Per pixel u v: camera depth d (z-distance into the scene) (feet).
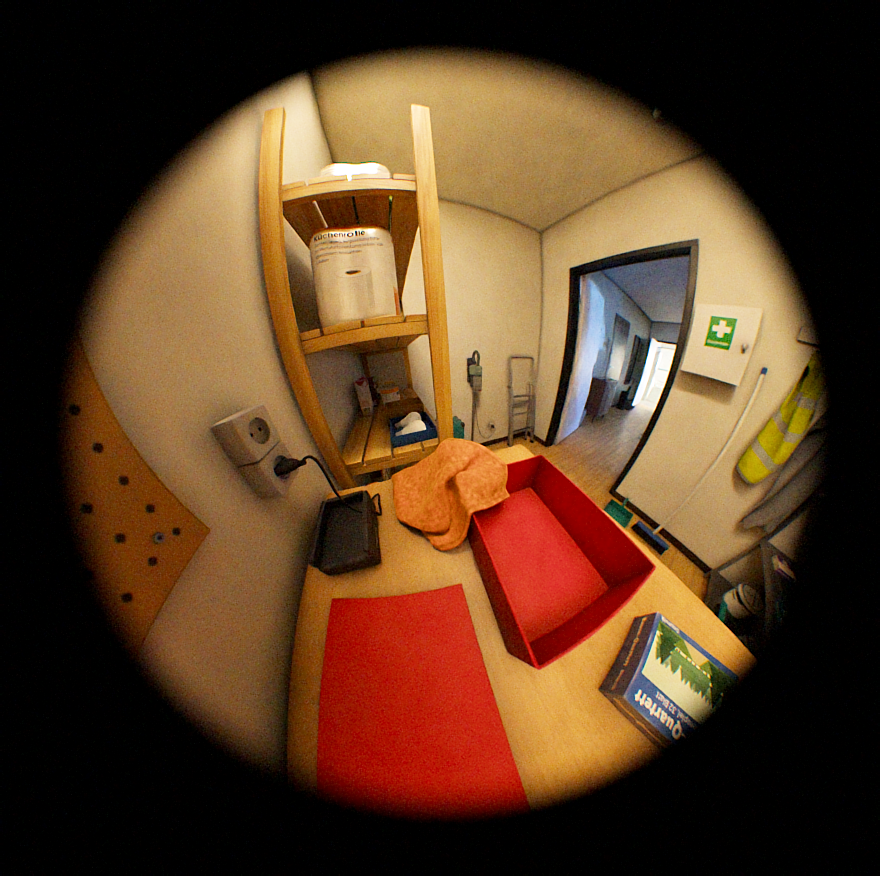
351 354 2.762
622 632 0.225
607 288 4.638
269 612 0.289
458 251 3.002
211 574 0.172
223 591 0.180
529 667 0.248
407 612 0.434
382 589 0.560
